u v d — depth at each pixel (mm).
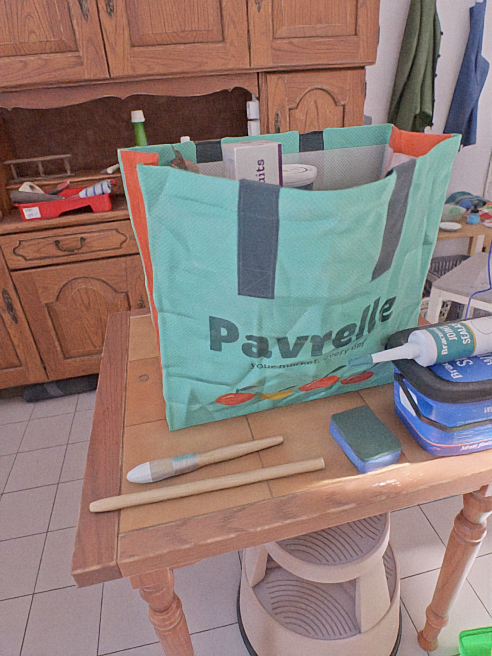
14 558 1256
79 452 1637
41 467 1579
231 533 494
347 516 525
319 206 386
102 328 1755
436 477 544
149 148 588
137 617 1090
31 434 1744
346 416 613
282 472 555
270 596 908
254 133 1707
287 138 644
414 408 530
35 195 1485
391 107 1960
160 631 654
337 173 682
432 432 554
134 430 662
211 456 579
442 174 504
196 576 1180
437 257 2465
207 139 1923
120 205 1612
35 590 1167
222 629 1053
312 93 1644
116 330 955
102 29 1353
